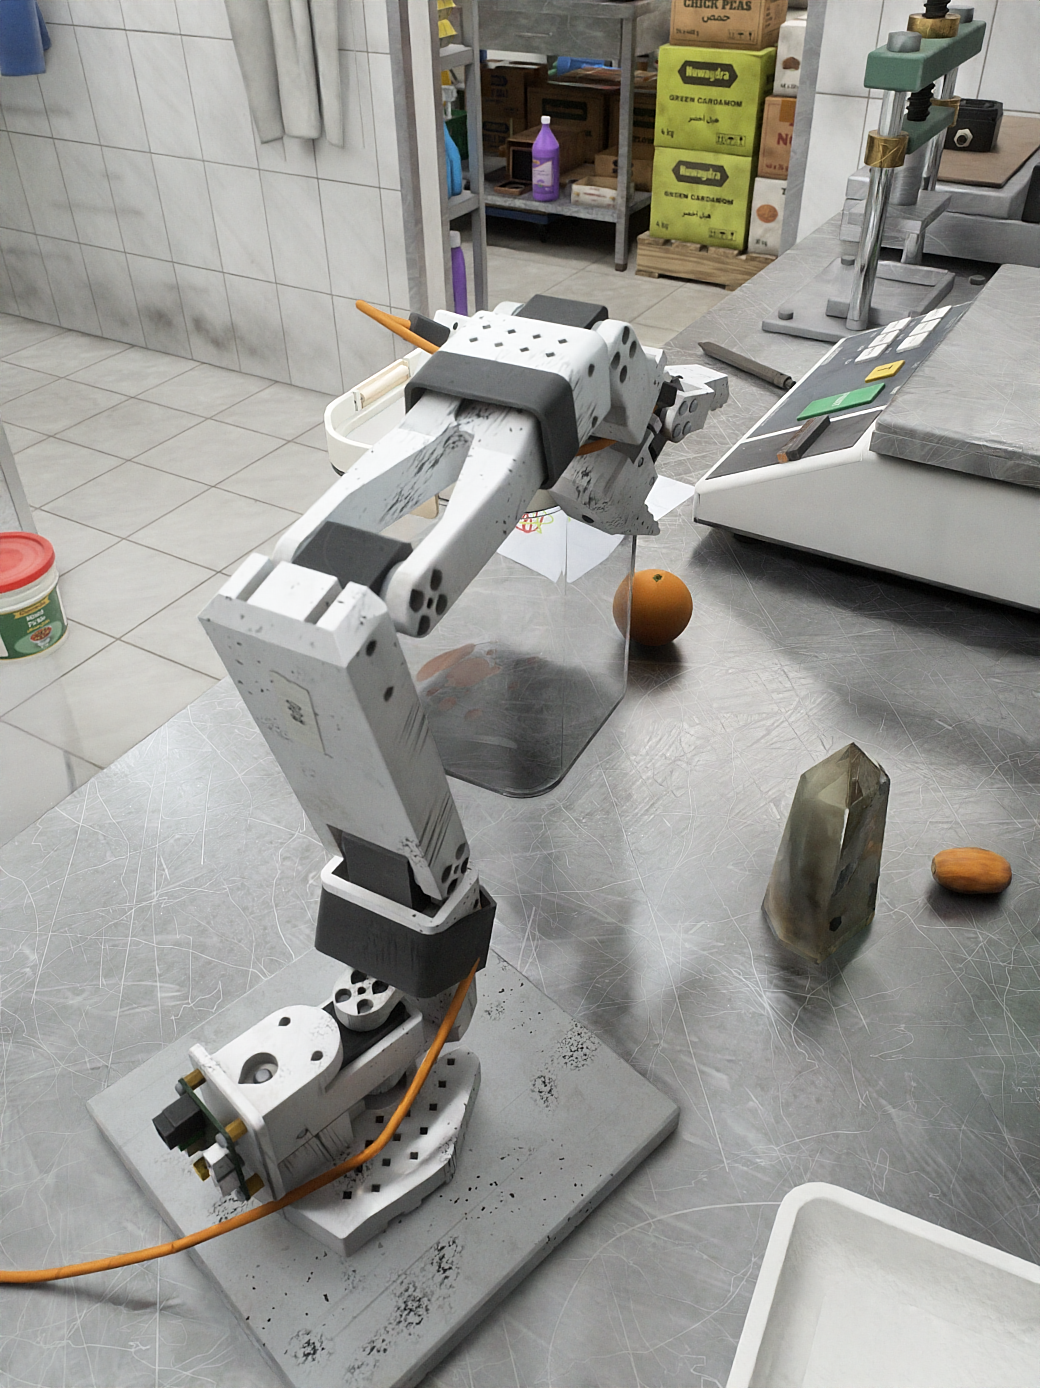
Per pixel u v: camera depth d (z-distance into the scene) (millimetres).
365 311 458
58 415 3216
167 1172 449
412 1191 428
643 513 521
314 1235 425
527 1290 425
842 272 1313
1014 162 1380
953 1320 412
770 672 727
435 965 412
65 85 3190
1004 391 750
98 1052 510
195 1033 500
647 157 4390
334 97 2687
